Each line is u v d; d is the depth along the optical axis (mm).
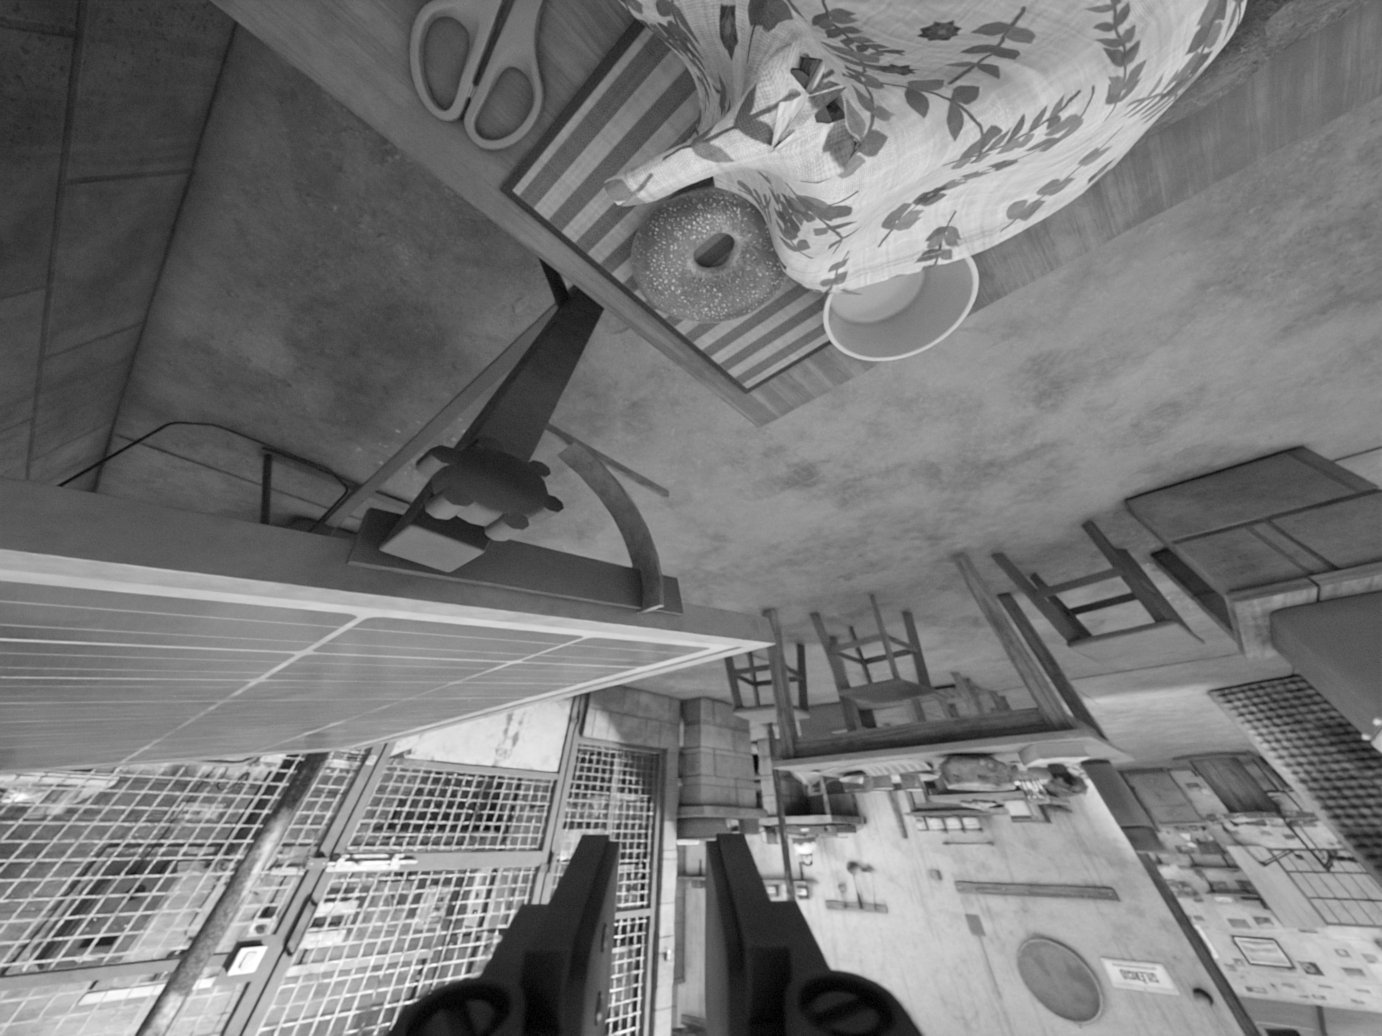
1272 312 896
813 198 155
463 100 221
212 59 582
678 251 261
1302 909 5147
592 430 1147
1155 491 1336
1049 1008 2748
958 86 148
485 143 235
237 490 1327
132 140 582
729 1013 52
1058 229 274
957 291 263
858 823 3861
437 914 3079
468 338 937
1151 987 2595
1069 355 974
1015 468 1269
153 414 1100
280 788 1690
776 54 117
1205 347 959
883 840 3797
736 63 142
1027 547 1610
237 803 2809
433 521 214
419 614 267
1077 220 270
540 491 233
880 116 137
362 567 230
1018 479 1307
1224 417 1118
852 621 2146
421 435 926
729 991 53
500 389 337
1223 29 169
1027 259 288
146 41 505
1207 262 818
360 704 508
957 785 1234
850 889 3732
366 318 901
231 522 202
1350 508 1061
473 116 226
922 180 170
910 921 3391
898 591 1890
